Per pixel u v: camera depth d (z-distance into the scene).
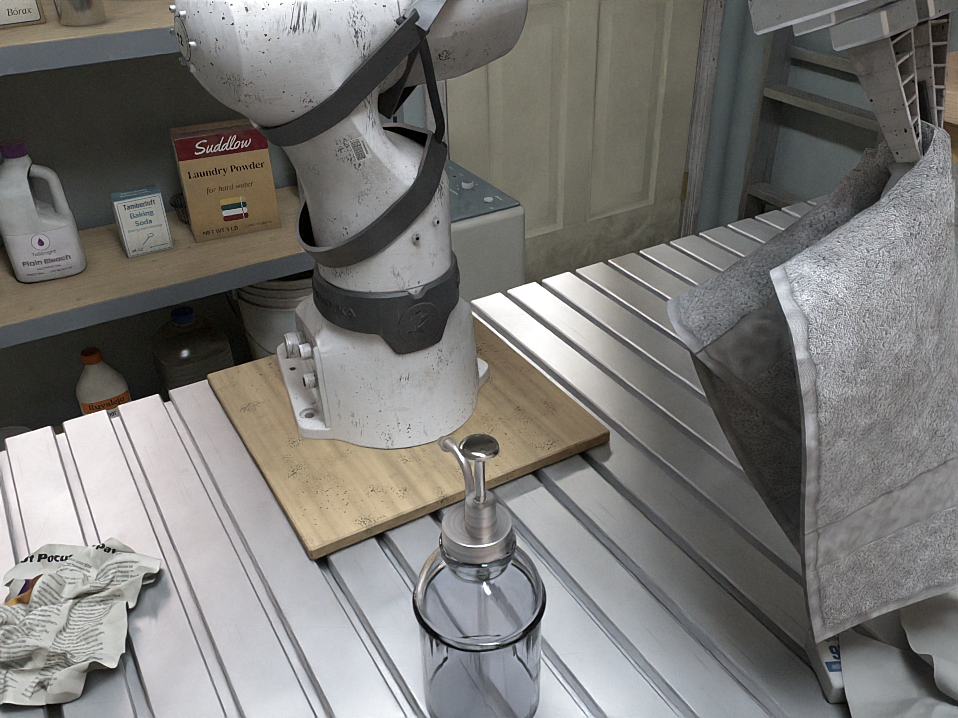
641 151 2.602
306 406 0.785
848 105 2.278
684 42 2.492
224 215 1.811
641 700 0.552
